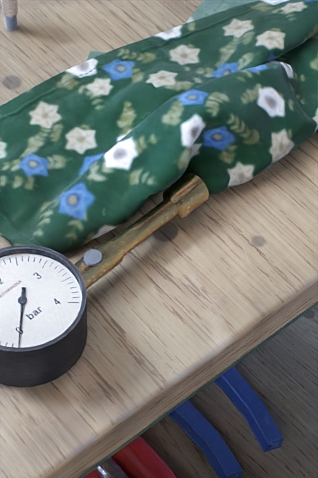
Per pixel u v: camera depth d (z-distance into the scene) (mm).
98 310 491
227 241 516
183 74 567
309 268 508
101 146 545
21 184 521
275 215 526
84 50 587
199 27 596
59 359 457
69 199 506
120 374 472
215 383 1045
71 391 467
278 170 543
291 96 545
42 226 505
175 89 558
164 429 1015
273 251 513
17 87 570
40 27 597
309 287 505
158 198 530
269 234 519
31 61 581
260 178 539
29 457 448
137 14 605
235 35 587
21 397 464
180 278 503
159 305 494
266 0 611
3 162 536
